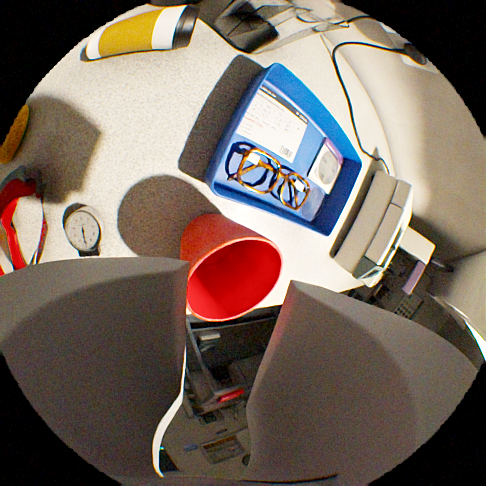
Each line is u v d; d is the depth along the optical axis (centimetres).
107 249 15.8
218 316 17.3
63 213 10.4
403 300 212.4
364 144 27.3
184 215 19.1
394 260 150.9
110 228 14.9
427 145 17.6
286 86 13.0
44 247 9.8
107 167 11.6
